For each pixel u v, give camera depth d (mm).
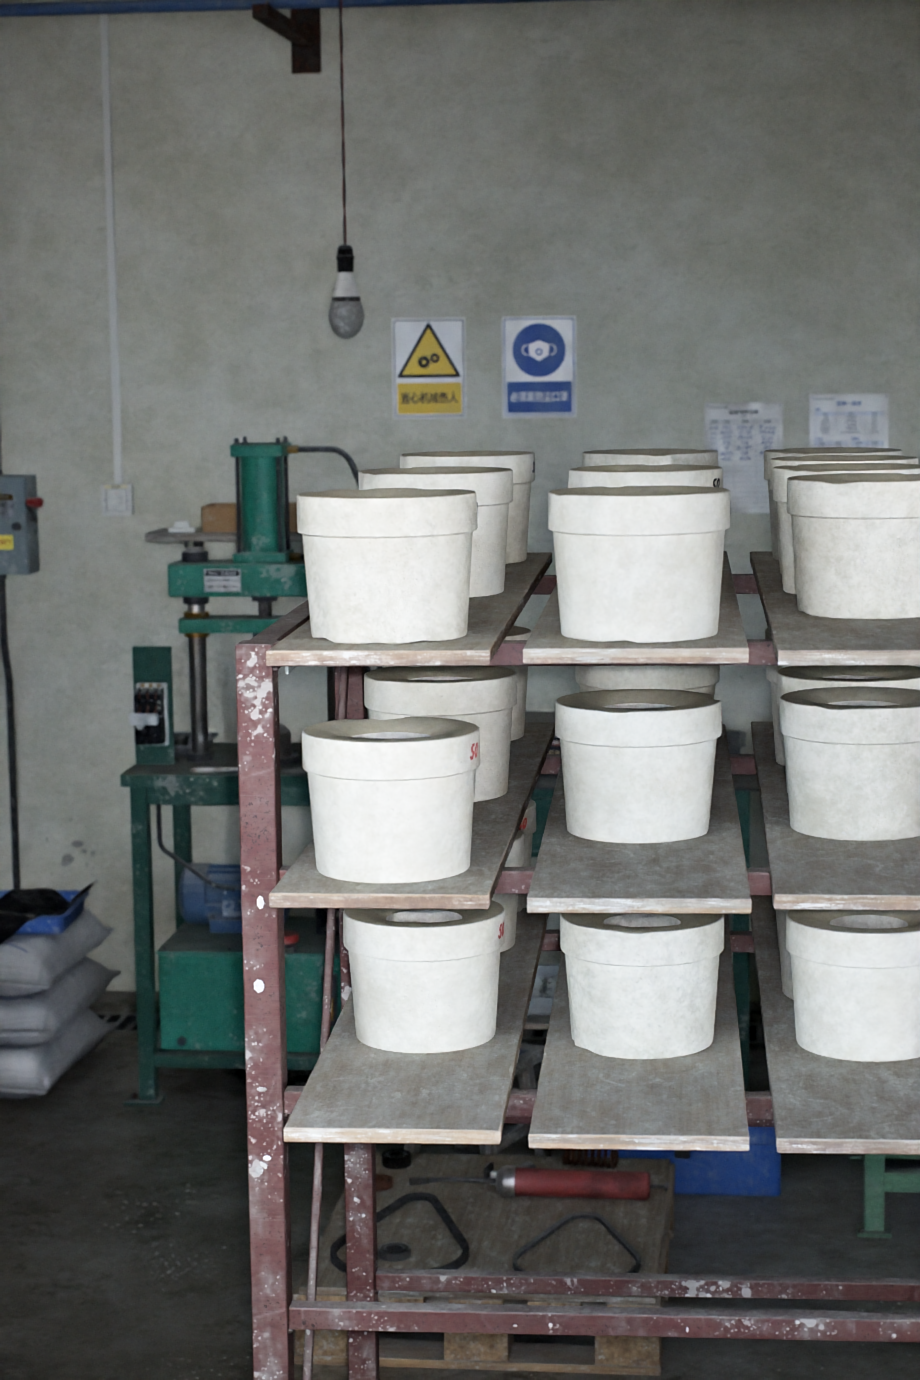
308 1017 6229
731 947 3508
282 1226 2812
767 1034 2947
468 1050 2897
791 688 3039
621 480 2985
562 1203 5067
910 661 2480
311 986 6217
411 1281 3613
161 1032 6277
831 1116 2635
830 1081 2758
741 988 6113
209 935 6405
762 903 3627
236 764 6268
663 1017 2842
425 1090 2745
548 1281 3595
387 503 2547
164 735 6240
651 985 2833
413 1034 2882
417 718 2747
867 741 2777
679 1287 3580
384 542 2557
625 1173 5074
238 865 6459
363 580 2568
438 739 2601
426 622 2587
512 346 6972
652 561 2546
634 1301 4571
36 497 7013
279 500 6166
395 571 2564
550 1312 2810
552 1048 2900
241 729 2741
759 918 3534
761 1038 6769
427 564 2573
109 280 7062
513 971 3256
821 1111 2652
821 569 2766
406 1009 2878
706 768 2830
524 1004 3094
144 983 6217
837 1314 2793
